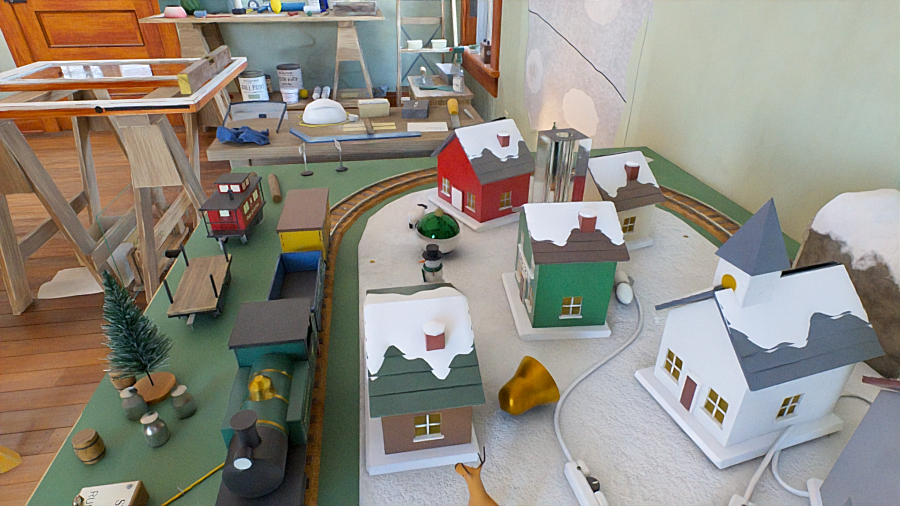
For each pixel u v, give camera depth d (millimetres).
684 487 402
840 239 555
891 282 497
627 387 497
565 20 1681
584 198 744
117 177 2873
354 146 1132
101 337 1640
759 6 859
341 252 741
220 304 594
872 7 669
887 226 520
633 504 389
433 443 421
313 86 3797
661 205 891
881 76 664
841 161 731
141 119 1443
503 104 2540
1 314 1748
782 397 412
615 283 643
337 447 441
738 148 934
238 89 3549
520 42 2184
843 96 720
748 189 918
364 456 426
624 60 1319
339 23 3042
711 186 1018
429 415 406
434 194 895
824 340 399
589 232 530
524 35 2118
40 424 1329
